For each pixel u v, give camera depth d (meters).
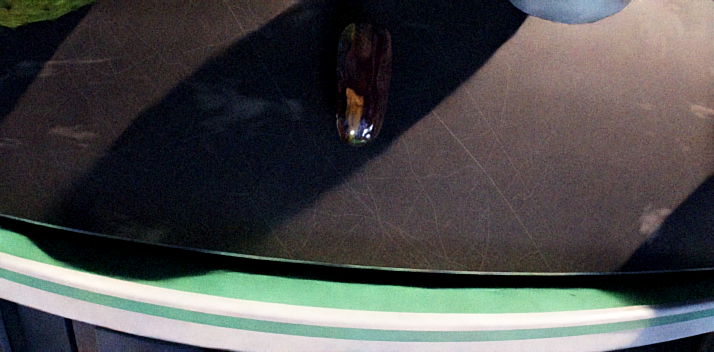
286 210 0.184
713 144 0.197
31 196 0.172
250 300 0.165
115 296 0.149
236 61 0.170
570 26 0.177
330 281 0.197
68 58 0.162
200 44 0.167
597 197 0.195
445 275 0.220
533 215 0.193
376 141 0.181
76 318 0.150
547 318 0.168
